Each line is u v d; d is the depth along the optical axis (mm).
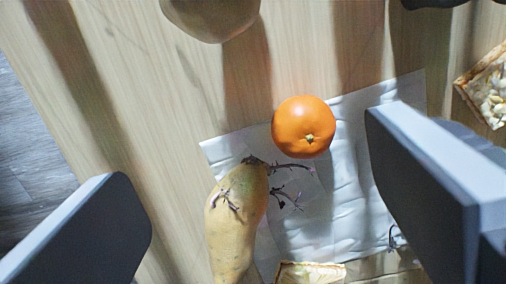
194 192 287
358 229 322
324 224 315
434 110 264
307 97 229
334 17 223
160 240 311
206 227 247
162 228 304
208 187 285
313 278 325
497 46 239
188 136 260
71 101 239
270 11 219
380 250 339
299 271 321
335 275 327
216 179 281
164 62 230
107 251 63
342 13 223
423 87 253
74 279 53
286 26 224
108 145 259
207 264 332
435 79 251
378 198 304
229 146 266
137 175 274
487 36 238
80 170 268
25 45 218
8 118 1123
